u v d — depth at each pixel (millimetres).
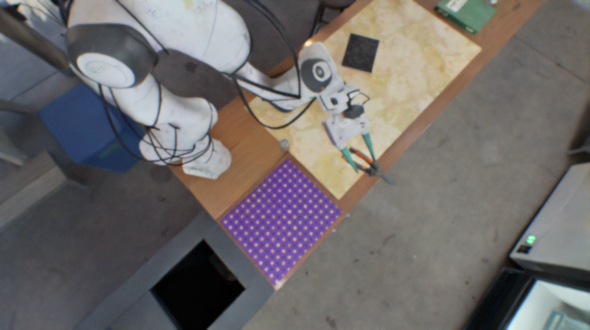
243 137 1021
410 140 1034
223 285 1535
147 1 310
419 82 1118
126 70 334
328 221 925
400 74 1129
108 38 305
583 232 1445
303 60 524
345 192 961
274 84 582
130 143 1692
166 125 613
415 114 1068
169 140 611
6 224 1350
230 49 386
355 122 641
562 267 1403
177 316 1003
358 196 957
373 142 1024
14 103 1929
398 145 1026
